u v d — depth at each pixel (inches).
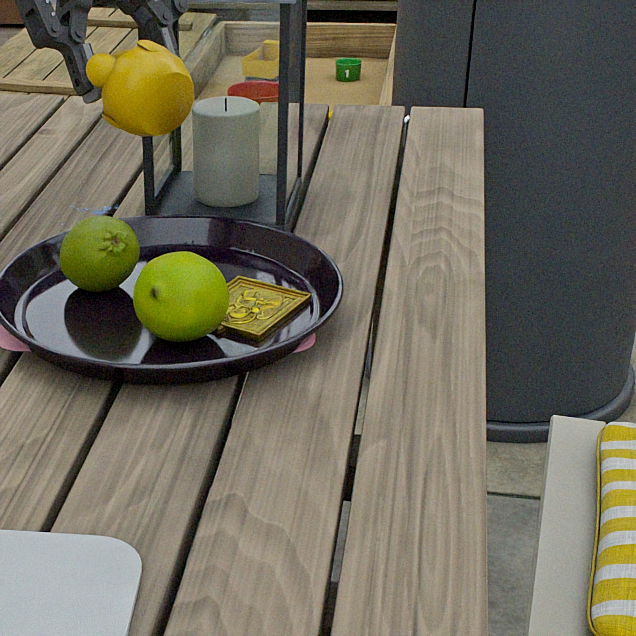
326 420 31.46
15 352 35.61
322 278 37.46
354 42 147.91
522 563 72.05
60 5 34.41
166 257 33.93
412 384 32.83
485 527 27.34
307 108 53.73
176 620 25.08
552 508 46.54
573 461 49.18
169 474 29.66
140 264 39.86
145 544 27.32
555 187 74.25
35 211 44.74
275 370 33.82
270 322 35.63
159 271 33.63
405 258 39.78
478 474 29.08
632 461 46.80
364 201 44.15
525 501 77.32
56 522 28.20
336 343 35.01
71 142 51.21
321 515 27.95
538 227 75.66
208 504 28.53
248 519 27.95
